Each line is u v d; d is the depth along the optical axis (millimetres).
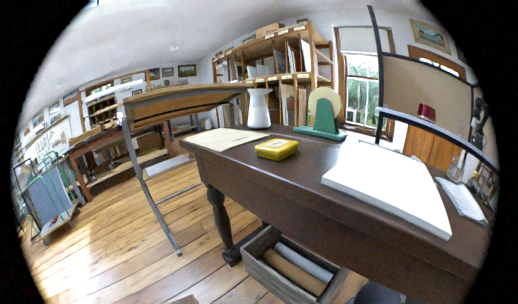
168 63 3452
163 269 718
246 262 658
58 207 724
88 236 797
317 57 1803
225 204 1308
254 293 626
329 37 1486
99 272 539
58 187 728
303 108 1765
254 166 256
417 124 570
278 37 1555
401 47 763
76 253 570
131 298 480
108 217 1089
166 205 1308
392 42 863
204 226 1075
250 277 714
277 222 297
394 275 129
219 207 585
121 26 733
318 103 397
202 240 955
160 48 2224
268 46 1957
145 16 832
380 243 144
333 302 516
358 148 301
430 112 640
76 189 1083
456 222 68
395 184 159
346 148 333
